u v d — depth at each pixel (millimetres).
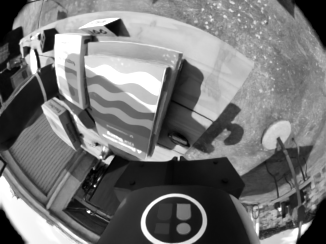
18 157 913
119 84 129
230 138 1092
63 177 1867
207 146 1273
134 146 208
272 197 1964
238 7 330
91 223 1924
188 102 211
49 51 203
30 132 1445
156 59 115
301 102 458
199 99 200
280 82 527
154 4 508
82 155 2476
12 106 95
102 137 230
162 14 561
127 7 545
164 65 114
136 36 154
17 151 928
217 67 152
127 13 124
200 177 88
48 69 215
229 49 126
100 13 124
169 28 133
